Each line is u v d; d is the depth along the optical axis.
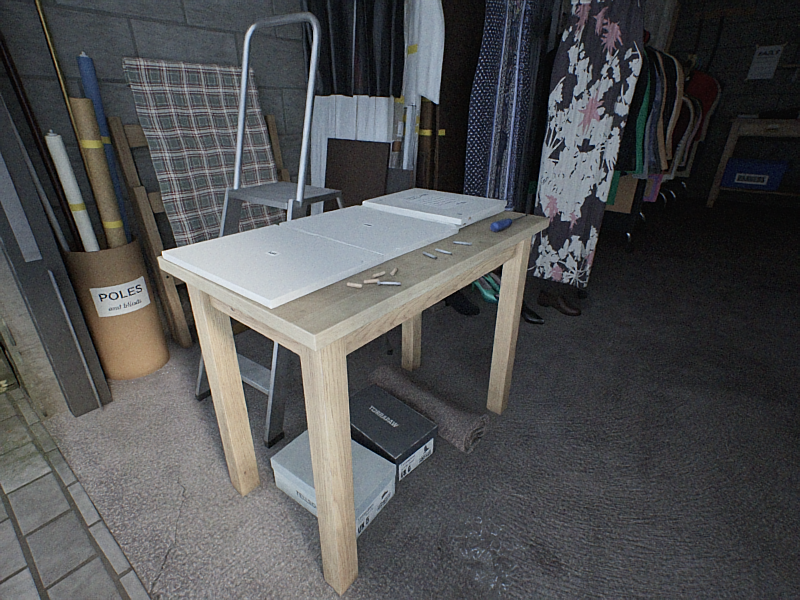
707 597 0.998
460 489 1.257
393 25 1.679
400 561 1.062
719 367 1.850
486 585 1.012
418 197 1.401
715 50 4.582
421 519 1.167
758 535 1.140
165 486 1.266
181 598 0.986
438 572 1.038
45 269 1.349
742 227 3.913
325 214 1.251
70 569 1.051
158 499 1.225
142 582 1.038
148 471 1.317
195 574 1.034
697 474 1.319
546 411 1.576
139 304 1.676
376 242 1.004
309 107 1.243
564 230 2.057
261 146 2.079
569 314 2.281
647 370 1.824
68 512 1.194
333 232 1.079
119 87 1.674
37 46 1.470
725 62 4.600
